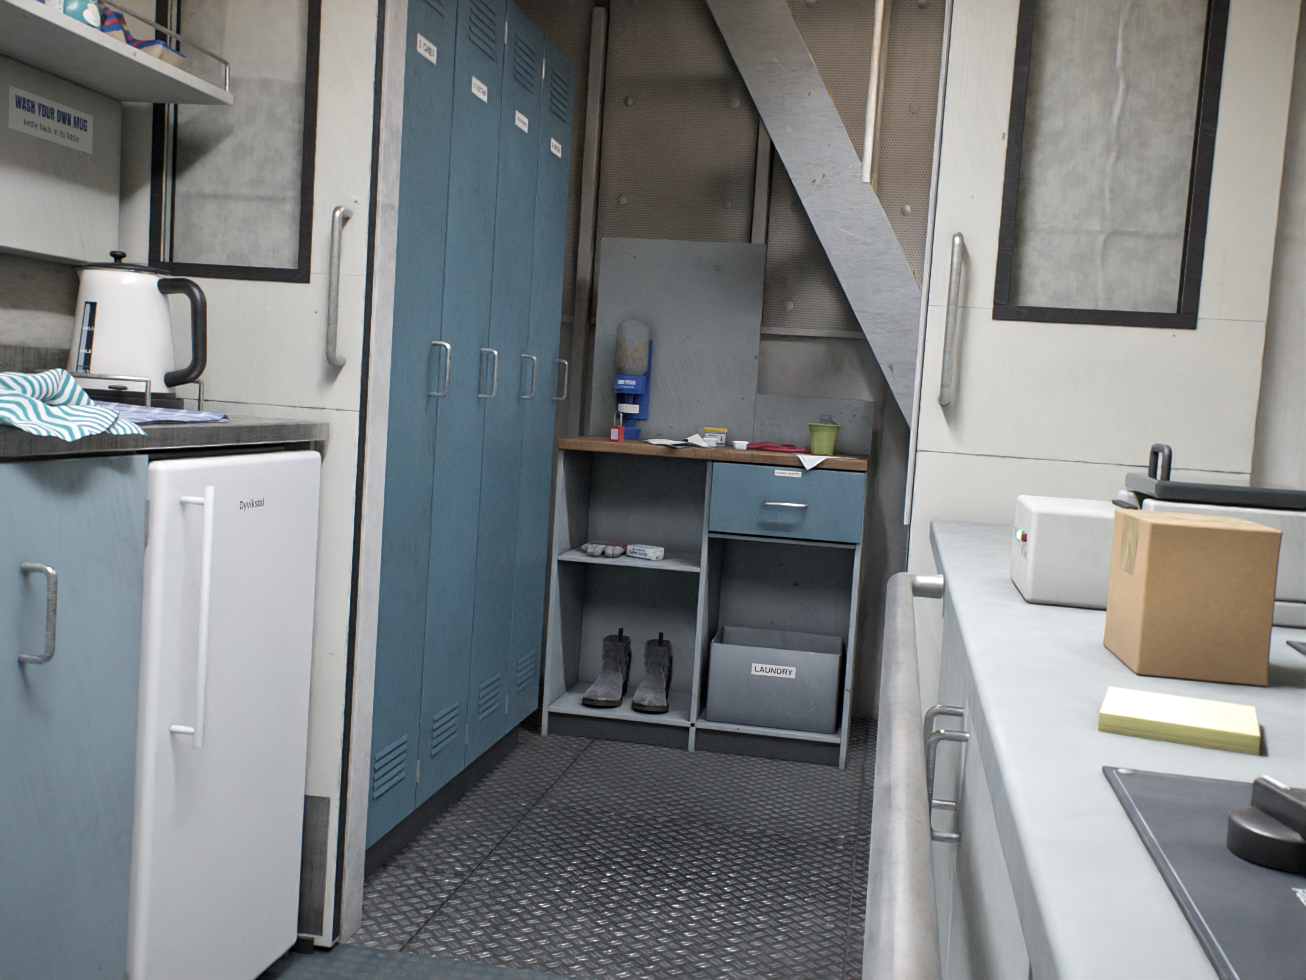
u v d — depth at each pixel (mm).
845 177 3412
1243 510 1117
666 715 3723
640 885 2661
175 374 2021
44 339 2198
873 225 3406
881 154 4074
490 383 2969
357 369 2184
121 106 2202
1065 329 1979
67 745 1548
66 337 2254
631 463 4026
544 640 4389
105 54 1870
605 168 4230
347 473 2197
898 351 3413
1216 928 427
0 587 1410
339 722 2225
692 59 4161
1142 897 458
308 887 2251
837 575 3933
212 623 1825
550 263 3387
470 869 2688
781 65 3425
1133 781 594
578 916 2486
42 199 2023
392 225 2265
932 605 2038
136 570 1658
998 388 2002
